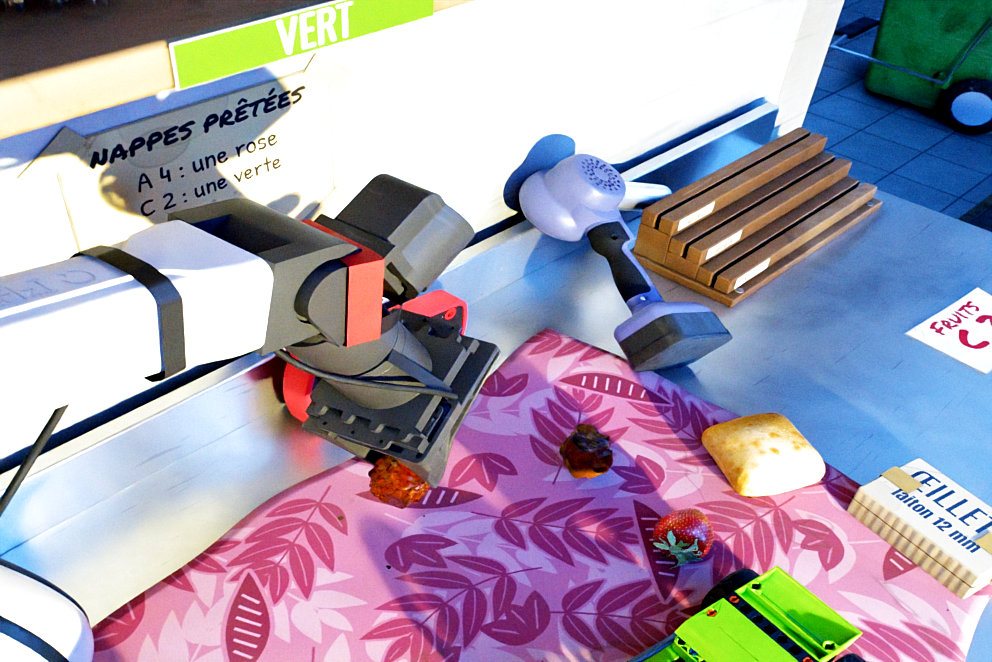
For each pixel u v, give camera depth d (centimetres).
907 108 336.1
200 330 44.4
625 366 96.4
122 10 30.6
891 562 79.4
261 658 69.2
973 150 314.5
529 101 96.2
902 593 77.0
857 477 86.7
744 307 105.4
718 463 85.5
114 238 70.1
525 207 98.2
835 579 77.7
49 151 62.7
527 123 98.0
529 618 73.2
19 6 29.6
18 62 27.3
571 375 94.9
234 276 44.1
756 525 81.6
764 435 84.6
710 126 126.7
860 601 76.2
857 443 90.1
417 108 85.3
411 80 82.8
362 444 63.7
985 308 107.7
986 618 75.8
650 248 108.6
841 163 121.6
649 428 89.8
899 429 91.9
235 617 71.7
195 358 45.2
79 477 76.0
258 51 31.3
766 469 82.3
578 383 94.0
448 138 90.6
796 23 127.8
